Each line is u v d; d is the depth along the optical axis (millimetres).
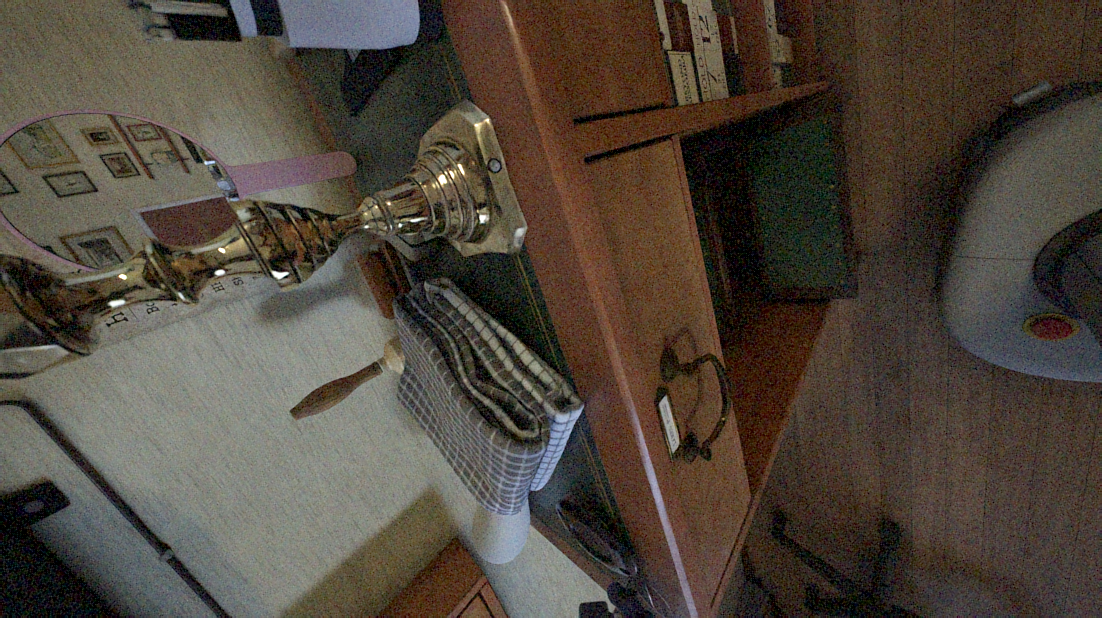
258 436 375
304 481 403
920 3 597
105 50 306
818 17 689
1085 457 690
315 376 411
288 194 394
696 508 294
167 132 261
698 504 296
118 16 311
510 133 174
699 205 598
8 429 273
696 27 376
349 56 258
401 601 461
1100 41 502
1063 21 515
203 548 346
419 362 269
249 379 370
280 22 132
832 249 659
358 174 362
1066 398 674
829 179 617
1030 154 440
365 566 446
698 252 303
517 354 244
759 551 1482
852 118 717
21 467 277
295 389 397
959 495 871
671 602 274
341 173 341
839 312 885
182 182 268
